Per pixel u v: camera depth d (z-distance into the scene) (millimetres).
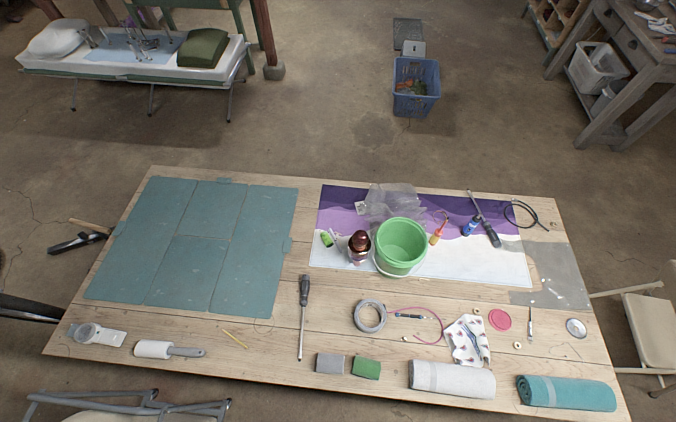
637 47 2048
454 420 1529
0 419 1534
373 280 1090
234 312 1025
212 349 966
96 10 3914
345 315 1023
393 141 2610
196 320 1015
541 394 831
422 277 1096
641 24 2011
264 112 2819
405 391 902
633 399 1578
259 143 2599
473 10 3902
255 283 1080
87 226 1503
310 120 2758
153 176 1350
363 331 983
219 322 1011
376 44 3460
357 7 3951
